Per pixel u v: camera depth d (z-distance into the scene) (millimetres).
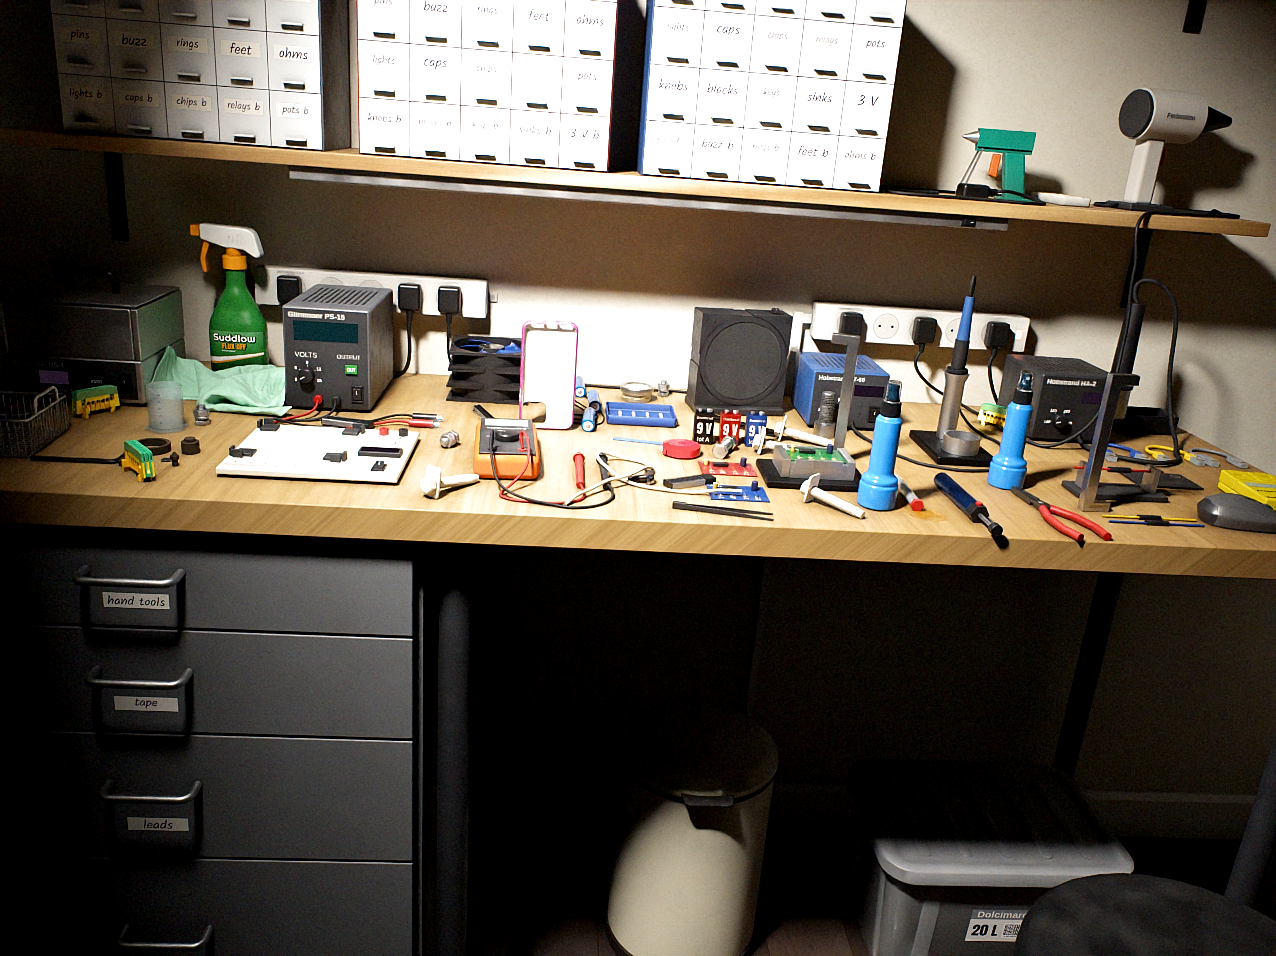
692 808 1502
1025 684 1930
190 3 1302
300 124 1358
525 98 1364
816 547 1148
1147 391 1750
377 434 1301
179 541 1113
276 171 1546
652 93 1372
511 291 1627
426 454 1279
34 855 1237
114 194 1538
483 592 1712
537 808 1939
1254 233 1477
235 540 1117
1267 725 1996
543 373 1396
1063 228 1648
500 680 1858
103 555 1113
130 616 1139
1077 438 1537
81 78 1323
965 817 1669
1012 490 1307
